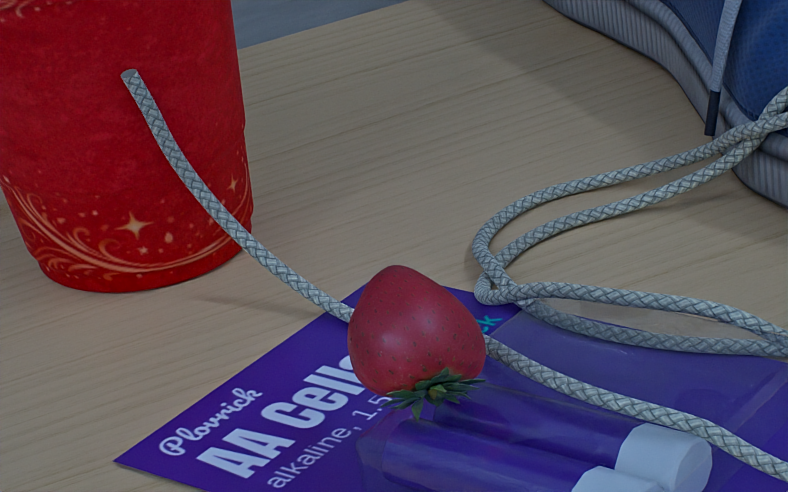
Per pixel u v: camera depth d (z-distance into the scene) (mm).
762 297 420
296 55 573
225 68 440
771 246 440
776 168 444
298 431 394
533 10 582
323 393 405
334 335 425
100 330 441
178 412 407
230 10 442
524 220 465
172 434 398
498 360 373
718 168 451
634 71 534
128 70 419
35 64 416
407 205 479
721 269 433
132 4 412
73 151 430
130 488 384
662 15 515
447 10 590
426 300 358
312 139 519
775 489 358
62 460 396
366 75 553
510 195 477
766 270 430
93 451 398
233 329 435
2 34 413
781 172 443
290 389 408
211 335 434
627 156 488
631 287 431
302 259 460
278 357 420
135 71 418
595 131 503
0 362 434
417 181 490
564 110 517
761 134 442
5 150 437
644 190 471
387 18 590
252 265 460
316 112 535
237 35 606
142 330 439
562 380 360
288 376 413
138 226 443
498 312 426
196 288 454
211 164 445
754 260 435
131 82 418
